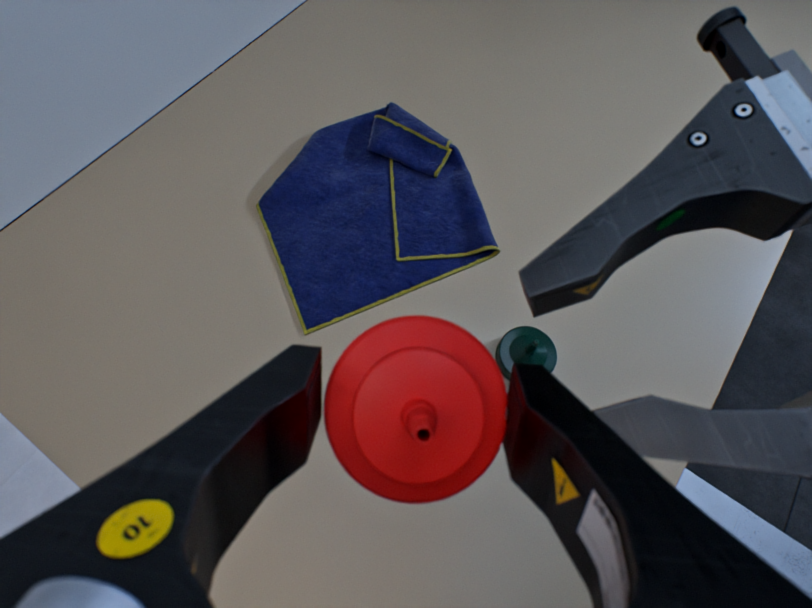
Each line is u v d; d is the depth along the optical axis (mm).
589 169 557
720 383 444
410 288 485
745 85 130
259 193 542
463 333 135
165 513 78
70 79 493
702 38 151
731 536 84
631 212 130
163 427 427
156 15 530
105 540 73
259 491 109
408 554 383
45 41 458
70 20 465
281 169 557
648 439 113
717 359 455
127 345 461
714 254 506
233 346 460
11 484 406
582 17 679
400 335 134
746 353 1196
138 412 433
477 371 134
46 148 511
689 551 80
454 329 135
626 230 129
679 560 78
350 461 131
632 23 672
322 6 690
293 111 598
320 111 598
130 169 557
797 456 103
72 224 523
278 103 604
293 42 655
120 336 465
